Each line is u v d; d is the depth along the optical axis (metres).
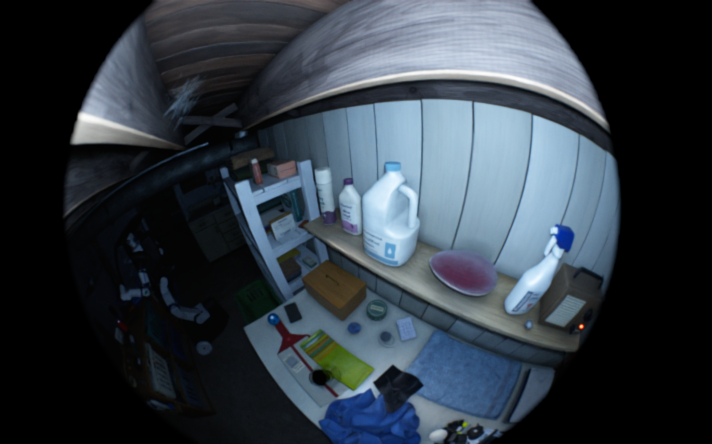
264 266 1.231
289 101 0.423
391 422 0.243
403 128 0.475
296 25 0.235
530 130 0.203
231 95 0.654
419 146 0.463
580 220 0.115
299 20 0.216
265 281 1.677
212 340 1.165
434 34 0.129
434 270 0.404
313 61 0.300
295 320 0.810
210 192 2.539
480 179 0.361
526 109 0.247
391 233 0.449
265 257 0.823
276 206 1.224
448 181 0.437
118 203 0.604
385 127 0.518
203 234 2.144
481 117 0.295
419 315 0.738
